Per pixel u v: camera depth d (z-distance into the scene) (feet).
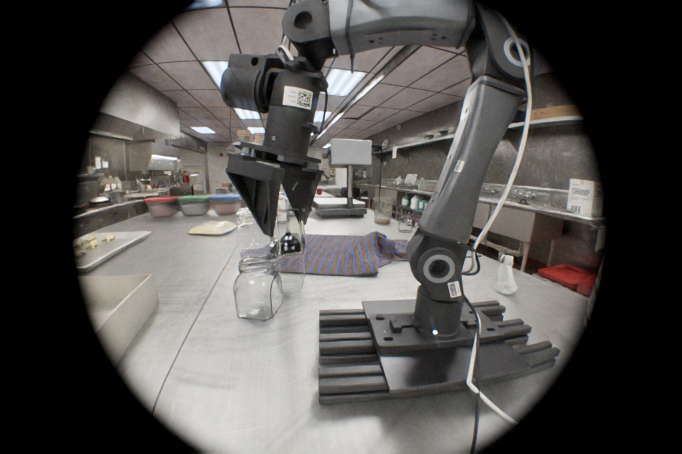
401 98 13.485
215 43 7.865
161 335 1.146
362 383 0.820
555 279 6.556
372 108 16.038
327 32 0.829
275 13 6.400
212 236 3.194
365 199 27.590
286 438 0.686
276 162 0.967
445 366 0.865
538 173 8.973
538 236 7.449
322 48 0.940
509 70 0.704
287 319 1.373
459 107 13.245
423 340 0.980
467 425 0.708
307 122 0.949
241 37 7.654
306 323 1.339
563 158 7.820
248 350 1.101
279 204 4.127
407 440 0.679
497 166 11.049
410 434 0.700
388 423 0.747
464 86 10.884
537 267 9.165
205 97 14.097
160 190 16.182
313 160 1.084
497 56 0.702
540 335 1.154
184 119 19.422
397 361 0.904
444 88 11.428
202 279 1.859
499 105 0.769
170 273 1.939
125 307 1.051
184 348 1.072
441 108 14.854
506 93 0.754
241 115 19.377
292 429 0.721
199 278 1.874
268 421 0.745
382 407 0.814
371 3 0.767
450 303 0.948
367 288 1.775
